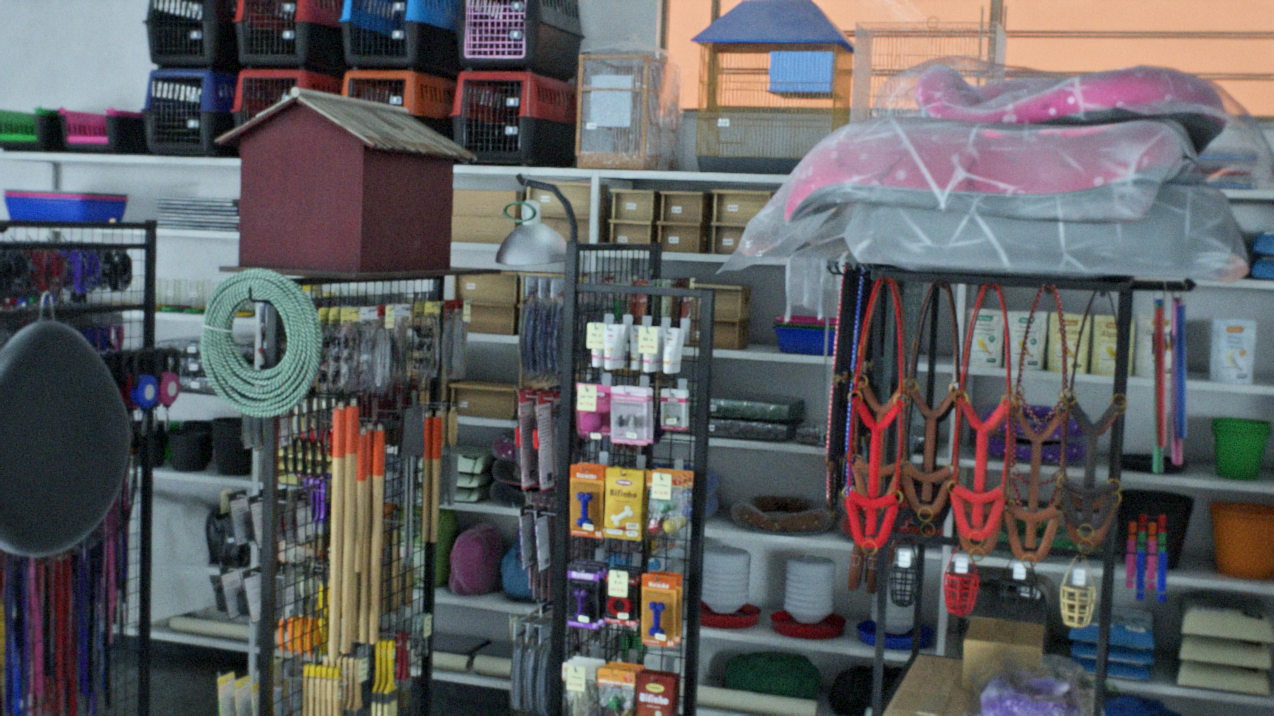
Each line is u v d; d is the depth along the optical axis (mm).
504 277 5732
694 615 3908
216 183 6511
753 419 5500
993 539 3379
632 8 5896
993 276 3497
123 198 6493
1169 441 5388
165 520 6252
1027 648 4156
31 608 4802
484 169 5673
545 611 4299
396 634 4517
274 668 4064
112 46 6629
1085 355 5084
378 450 4258
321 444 4288
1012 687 4041
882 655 3898
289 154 4033
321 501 4236
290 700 4196
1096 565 5138
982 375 5574
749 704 5508
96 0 6640
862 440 3730
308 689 4043
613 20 5923
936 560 5667
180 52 6218
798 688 5590
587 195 5613
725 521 5647
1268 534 4971
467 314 4718
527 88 5518
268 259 4072
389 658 4405
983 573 5415
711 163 5461
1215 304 5313
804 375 5777
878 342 3561
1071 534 3333
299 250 4041
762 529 5456
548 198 5661
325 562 4507
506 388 5721
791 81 5369
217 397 6086
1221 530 5044
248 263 4091
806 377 5775
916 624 4550
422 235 4315
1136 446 5423
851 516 3417
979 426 3329
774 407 5419
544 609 4292
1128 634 5098
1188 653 5033
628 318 3925
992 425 3318
